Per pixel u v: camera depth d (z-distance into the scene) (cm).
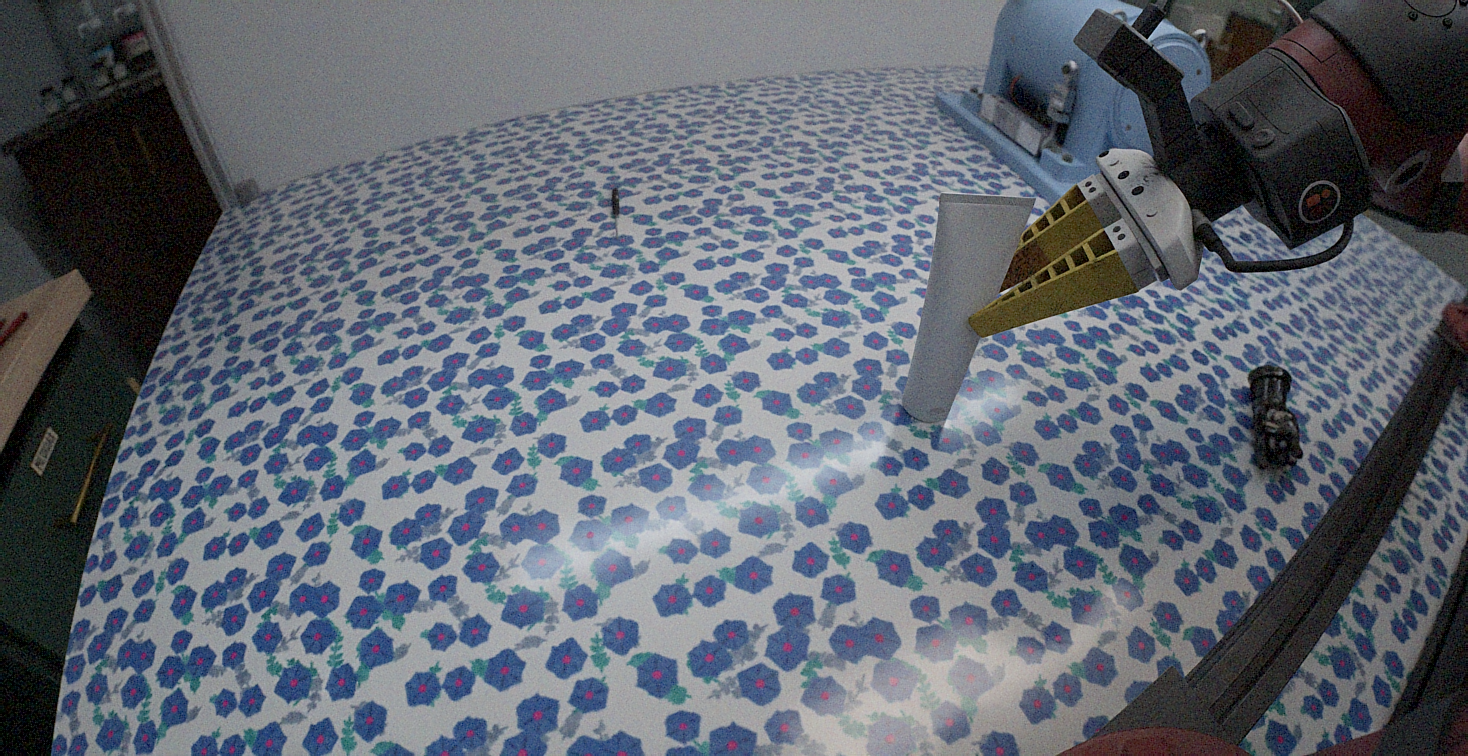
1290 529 33.2
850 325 48.3
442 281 53.2
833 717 27.1
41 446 40.9
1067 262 29.3
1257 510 34.6
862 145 75.6
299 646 28.3
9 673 31.7
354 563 32.4
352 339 47.4
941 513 35.6
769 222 59.9
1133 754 19.5
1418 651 25.1
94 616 27.4
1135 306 51.5
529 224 60.3
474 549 33.6
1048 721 26.2
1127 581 31.6
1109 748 20.2
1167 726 21.4
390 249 57.9
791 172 68.7
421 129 79.3
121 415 56.6
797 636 30.3
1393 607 27.7
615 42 83.4
